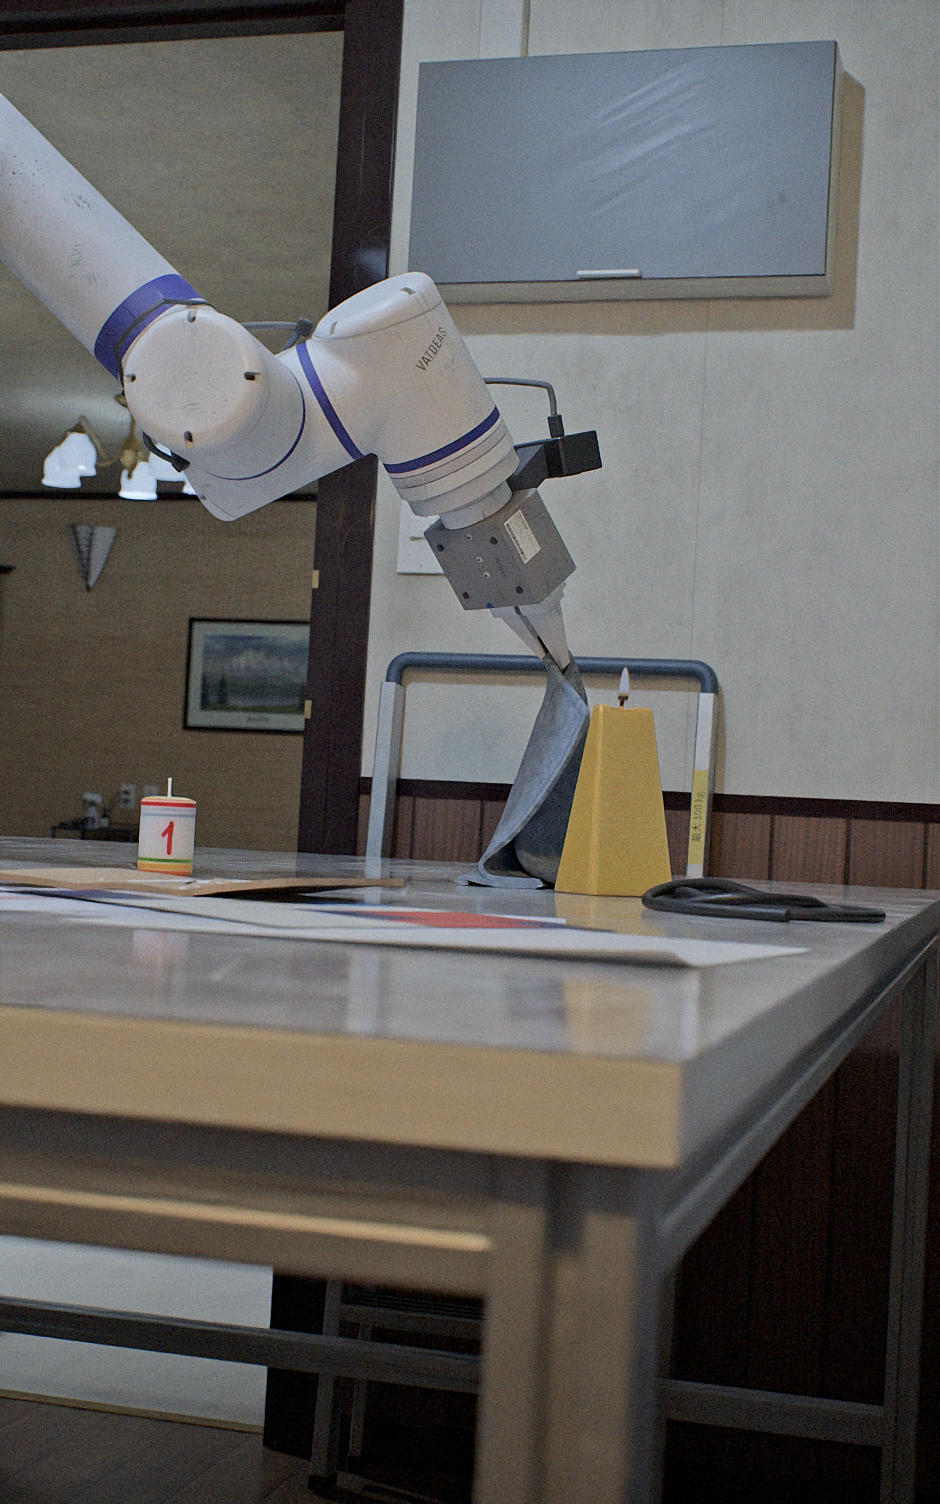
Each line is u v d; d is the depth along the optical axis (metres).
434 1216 0.504
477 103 2.620
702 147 2.537
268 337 6.545
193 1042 0.504
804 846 2.552
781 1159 2.538
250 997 0.575
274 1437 2.690
